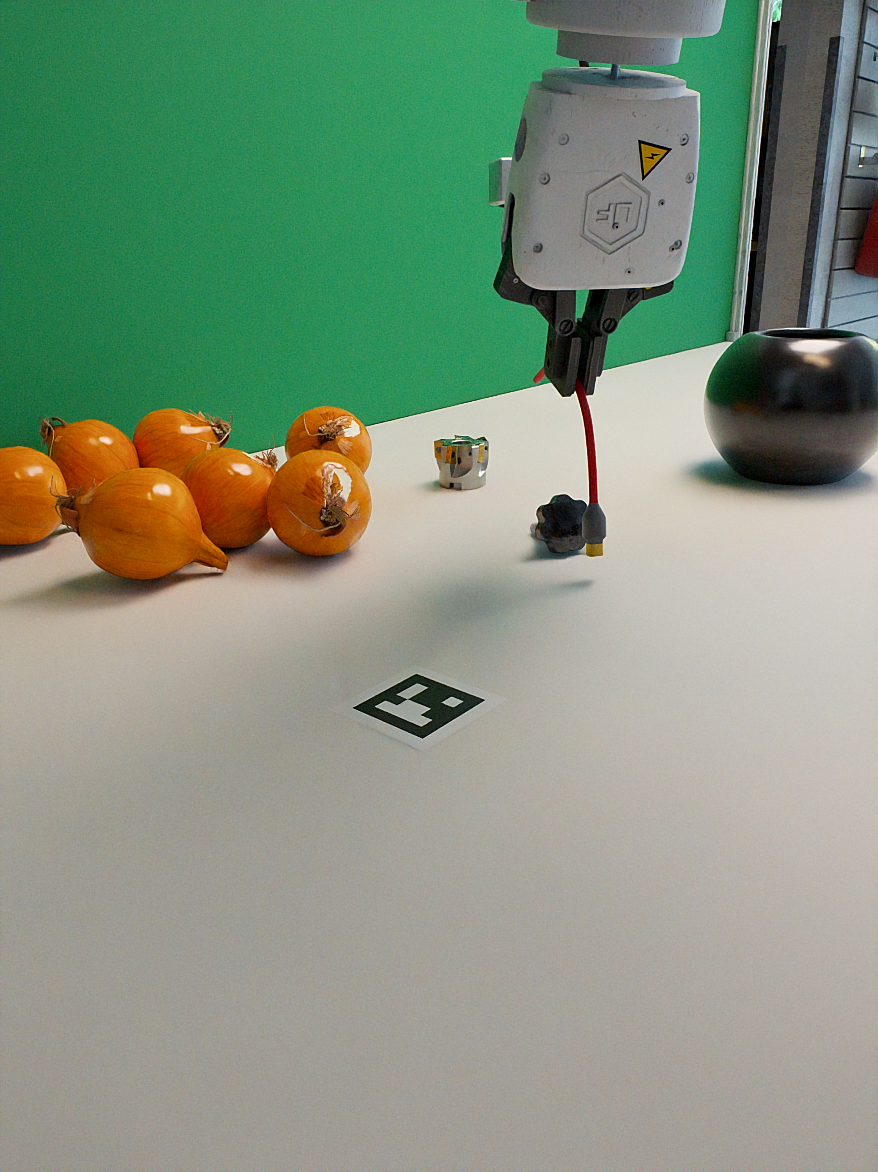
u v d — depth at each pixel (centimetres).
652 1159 21.0
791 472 74.5
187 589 57.1
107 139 75.4
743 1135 21.5
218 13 80.6
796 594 53.4
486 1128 21.9
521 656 46.6
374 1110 22.4
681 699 41.8
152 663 47.0
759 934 27.7
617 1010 25.1
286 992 26.1
